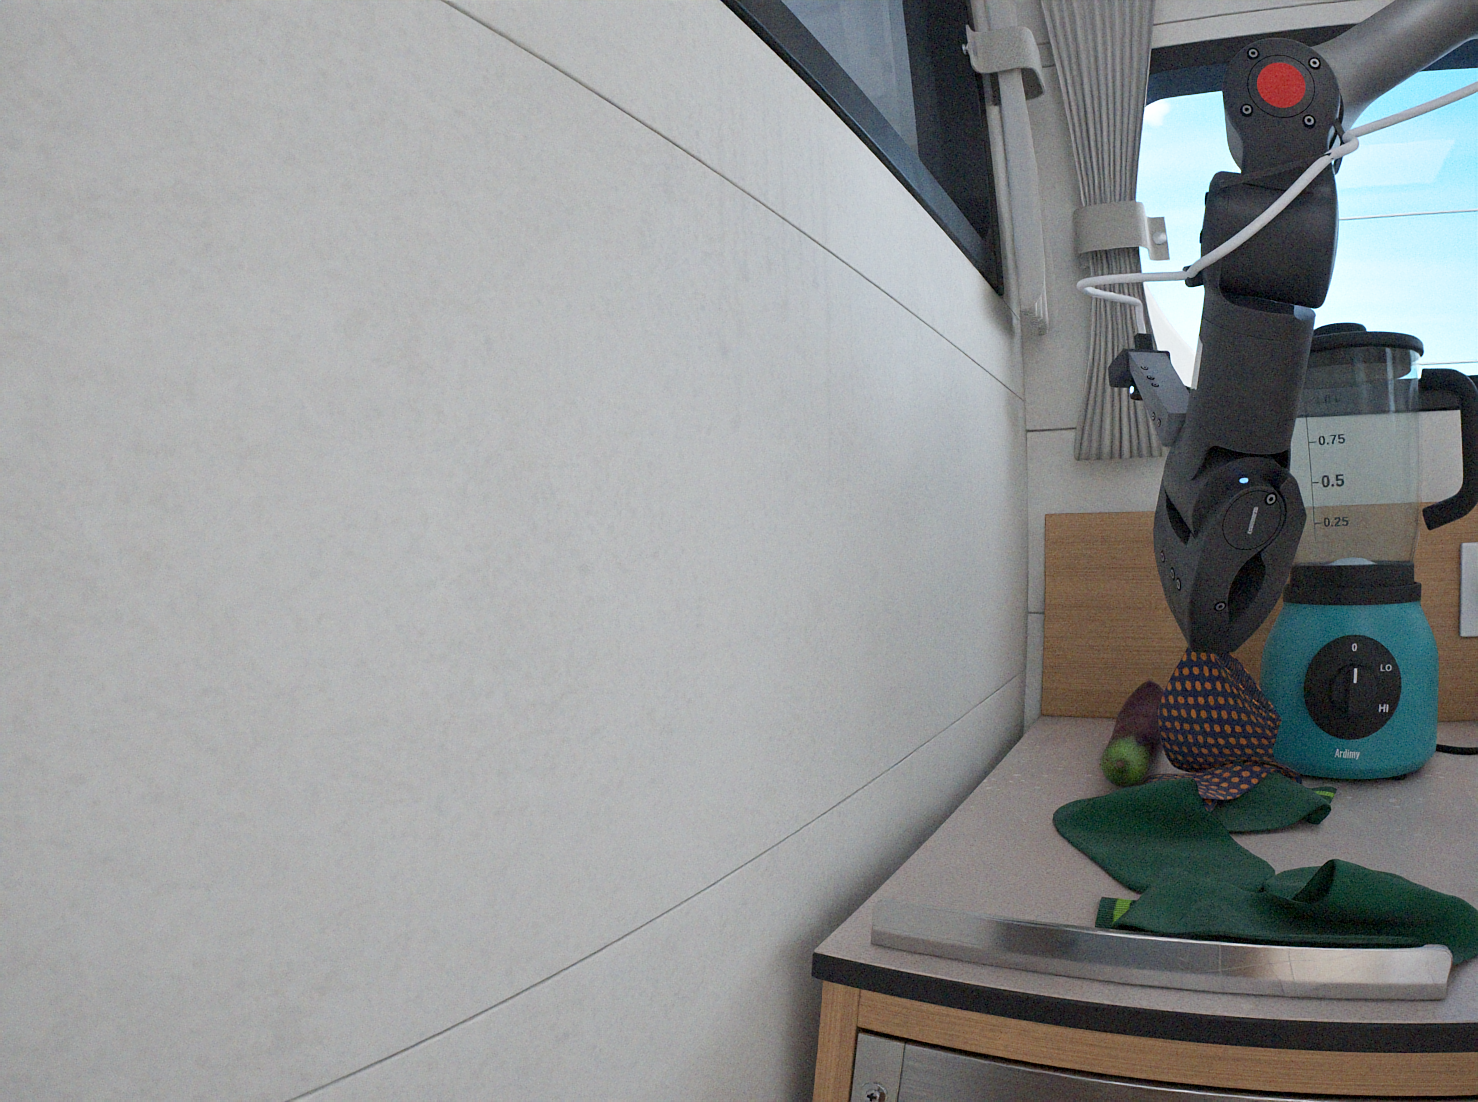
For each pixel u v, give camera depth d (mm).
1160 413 467
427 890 193
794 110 388
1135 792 427
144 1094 126
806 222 390
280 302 169
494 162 223
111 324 139
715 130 323
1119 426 747
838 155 431
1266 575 413
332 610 178
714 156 321
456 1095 192
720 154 325
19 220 123
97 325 136
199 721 150
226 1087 141
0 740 117
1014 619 757
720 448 315
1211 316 397
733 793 315
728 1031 308
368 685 184
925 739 518
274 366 168
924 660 515
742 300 334
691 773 291
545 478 236
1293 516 395
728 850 311
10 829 116
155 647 143
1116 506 774
